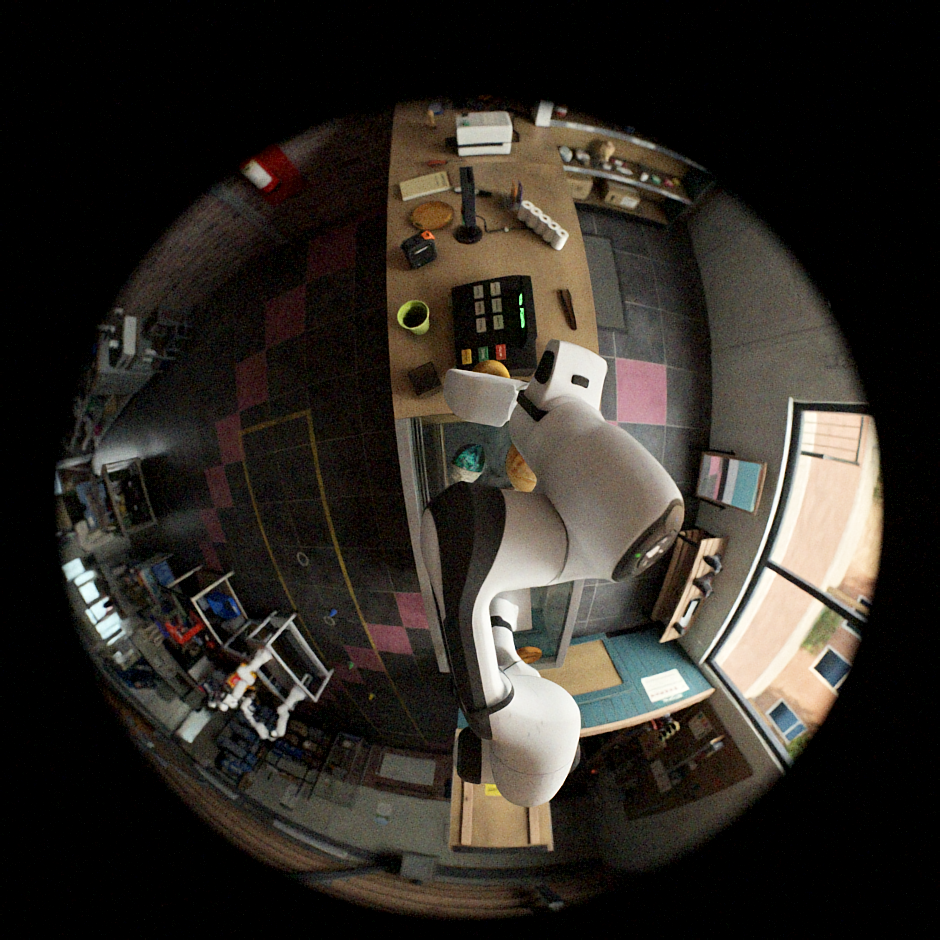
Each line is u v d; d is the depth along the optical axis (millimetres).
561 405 174
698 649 1450
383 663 2528
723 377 1143
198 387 1492
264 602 2394
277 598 2325
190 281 828
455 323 554
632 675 1573
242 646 2678
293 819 1759
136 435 1695
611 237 972
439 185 381
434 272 527
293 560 2084
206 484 1875
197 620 1622
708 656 1331
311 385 1515
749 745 564
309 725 3708
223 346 1360
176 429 1656
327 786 2747
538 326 574
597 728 1202
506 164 335
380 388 1518
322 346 1410
